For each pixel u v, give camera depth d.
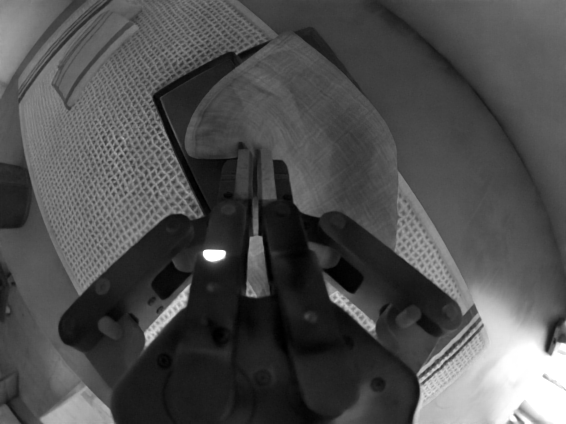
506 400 0.186
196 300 0.054
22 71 0.165
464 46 0.155
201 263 0.061
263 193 0.090
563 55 0.065
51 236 0.166
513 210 0.185
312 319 0.057
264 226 0.085
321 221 0.082
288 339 0.050
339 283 0.088
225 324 0.051
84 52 0.154
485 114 0.185
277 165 0.110
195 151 0.123
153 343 0.051
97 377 0.169
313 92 0.159
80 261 0.167
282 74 0.154
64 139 0.167
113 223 0.169
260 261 0.170
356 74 0.180
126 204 0.170
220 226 0.077
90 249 0.168
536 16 0.063
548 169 0.158
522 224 0.185
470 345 0.179
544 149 0.150
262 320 0.058
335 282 0.089
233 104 0.124
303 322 0.053
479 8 0.107
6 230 0.165
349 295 0.086
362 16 0.181
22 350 0.848
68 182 0.167
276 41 0.152
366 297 0.078
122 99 0.170
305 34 0.171
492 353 0.184
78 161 0.168
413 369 0.055
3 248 0.164
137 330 0.059
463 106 0.183
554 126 0.121
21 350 0.847
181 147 0.157
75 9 0.169
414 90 0.182
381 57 0.181
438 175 0.181
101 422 0.220
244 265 0.090
